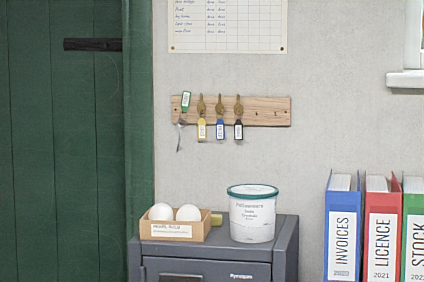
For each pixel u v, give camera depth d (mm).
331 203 1806
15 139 2375
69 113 2331
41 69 2327
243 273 1804
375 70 1998
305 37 2018
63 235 2393
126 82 2109
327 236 1819
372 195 1786
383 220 1789
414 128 2002
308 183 2072
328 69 2019
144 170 2128
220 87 2078
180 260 1827
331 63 2016
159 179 2146
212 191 2123
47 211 2391
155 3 2077
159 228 1848
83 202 2365
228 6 2041
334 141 2044
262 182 2095
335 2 1992
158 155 2136
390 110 2006
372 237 1799
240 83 2066
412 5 2055
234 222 1838
